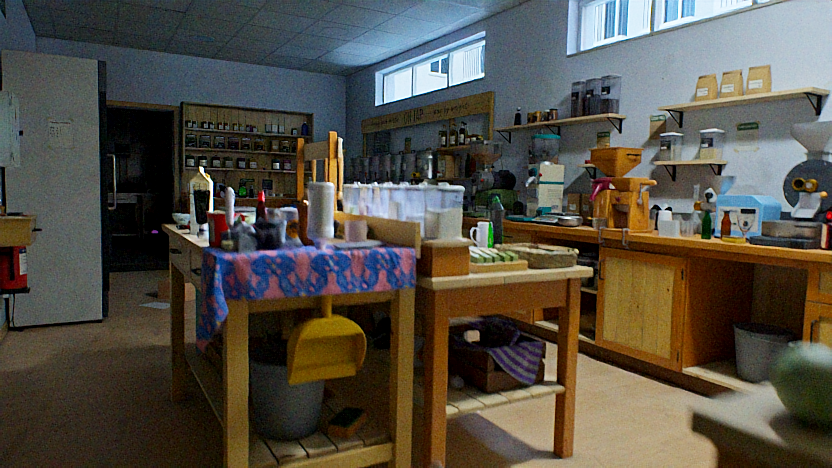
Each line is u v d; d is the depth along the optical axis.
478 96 5.615
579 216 4.048
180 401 2.767
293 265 1.636
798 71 3.144
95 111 4.135
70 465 2.121
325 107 8.532
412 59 6.928
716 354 3.229
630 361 3.436
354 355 1.806
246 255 1.576
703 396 2.999
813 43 3.076
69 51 6.832
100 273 4.230
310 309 3.119
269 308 1.658
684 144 3.755
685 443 2.427
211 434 2.410
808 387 0.520
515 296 2.080
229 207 1.616
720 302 3.210
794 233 2.606
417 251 1.857
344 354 1.788
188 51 7.288
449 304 1.932
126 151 9.882
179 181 7.570
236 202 7.428
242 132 7.736
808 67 3.100
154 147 10.223
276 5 5.344
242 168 7.812
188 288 5.134
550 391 2.195
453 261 1.909
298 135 8.138
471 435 2.458
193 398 2.810
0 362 3.295
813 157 2.773
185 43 6.875
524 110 5.131
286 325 3.014
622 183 3.401
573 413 2.263
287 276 1.629
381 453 1.890
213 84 7.696
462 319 4.653
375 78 7.790
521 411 2.739
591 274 2.212
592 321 3.824
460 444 2.369
